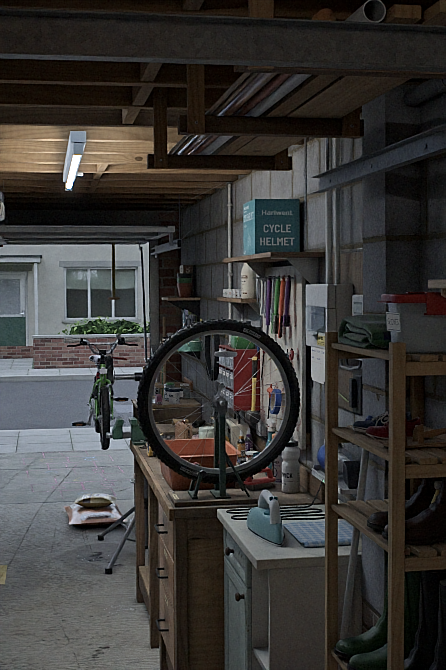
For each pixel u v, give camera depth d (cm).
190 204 780.3
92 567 638.4
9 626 527.3
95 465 1000.5
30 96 333.6
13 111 371.7
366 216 313.5
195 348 520.8
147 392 399.1
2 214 559.7
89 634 515.1
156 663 475.0
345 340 281.7
